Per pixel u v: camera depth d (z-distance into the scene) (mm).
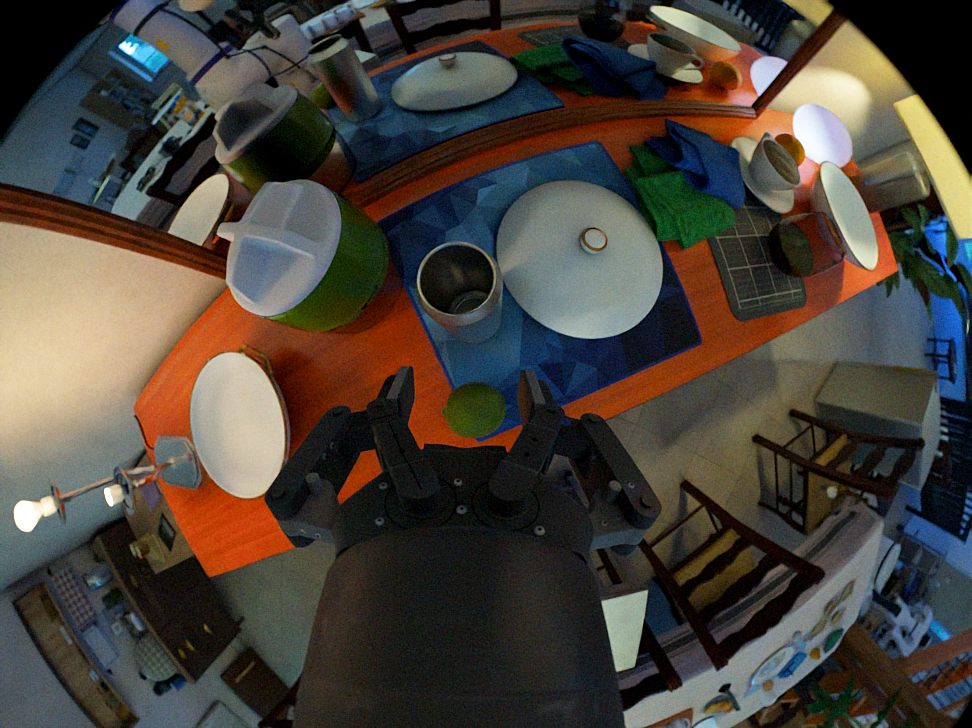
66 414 270
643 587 605
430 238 348
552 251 314
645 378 368
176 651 1174
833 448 868
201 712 1228
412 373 170
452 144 291
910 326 868
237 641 1987
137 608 1045
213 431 396
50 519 418
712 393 1316
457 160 316
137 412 446
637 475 106
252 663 1919
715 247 314
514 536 59
